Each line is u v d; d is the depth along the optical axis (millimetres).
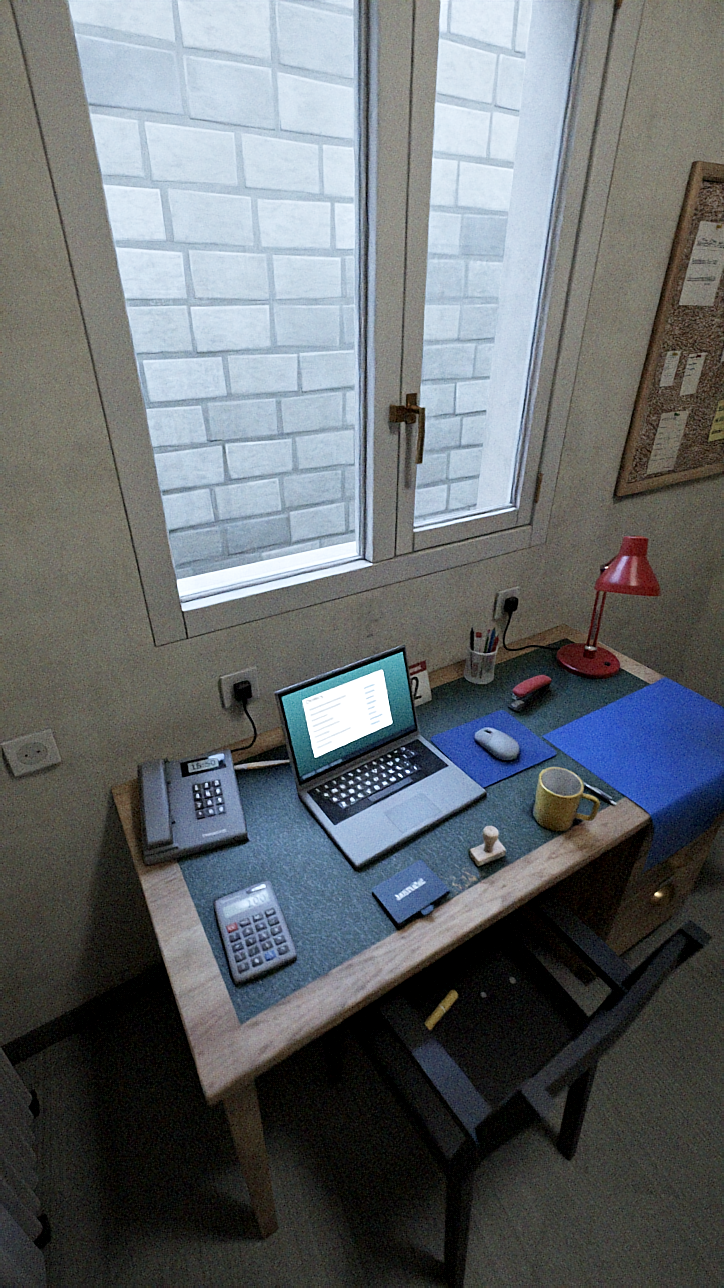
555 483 1537
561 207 1197
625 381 1502
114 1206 1222
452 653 1628
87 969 1436
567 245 1237
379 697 1269
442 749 1320
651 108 1188
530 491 1512
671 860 1422
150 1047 1473
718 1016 1535
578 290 1295
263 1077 1416
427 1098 997
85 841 1263
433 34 933
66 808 1201
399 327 1118
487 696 1502
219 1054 794
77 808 1215
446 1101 827
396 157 982
